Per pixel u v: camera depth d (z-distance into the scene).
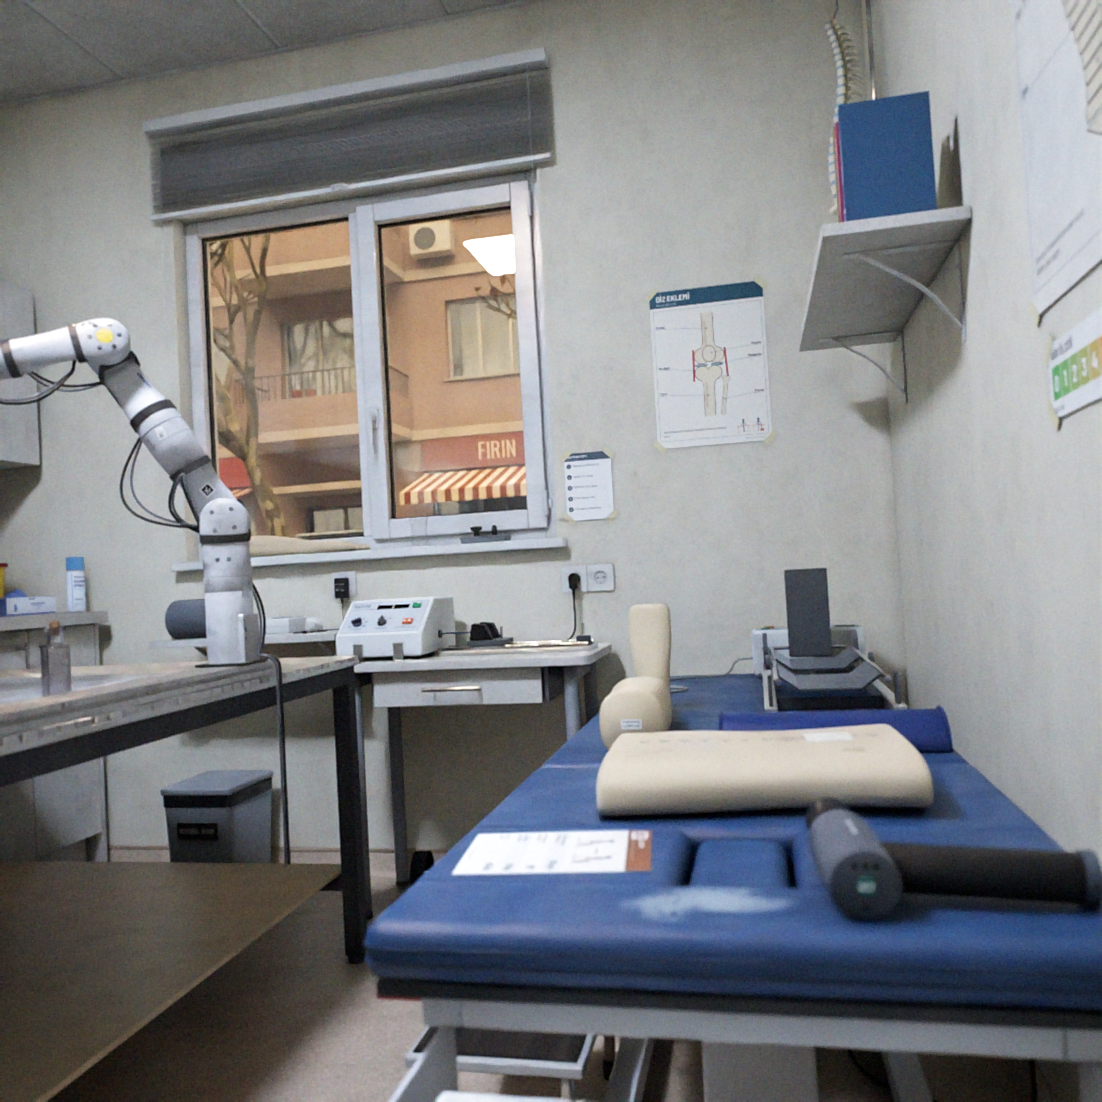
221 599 1.813
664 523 2.781
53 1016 1.547
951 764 1.350
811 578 2.408
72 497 3.238
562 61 2.879
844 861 0.781
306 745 3.024
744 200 2.747
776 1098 1.217
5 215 3.322
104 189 3.234
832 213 2.171
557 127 2.878
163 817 3.134
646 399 2.800
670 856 0.991
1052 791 1.338
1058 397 1.195
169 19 2.887
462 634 2.914
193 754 3.114
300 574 3.041
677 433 2.774
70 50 3.020
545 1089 1.662
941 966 0.730
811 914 0.803
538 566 2.864
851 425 2.668
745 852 1.013
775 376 2.718
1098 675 1.126
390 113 2.957
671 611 2.771
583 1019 0.838
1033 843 0.964
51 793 2.895
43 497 3.264
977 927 0.755
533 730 2.857
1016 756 1.519
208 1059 1.837
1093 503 1.107
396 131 2.952
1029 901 0.805
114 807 3.177
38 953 1.831
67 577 3.088
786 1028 0.799
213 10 2.855
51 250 3.277
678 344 2.778
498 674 2.471
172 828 2.775
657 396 2.789
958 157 1.654
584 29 2.865
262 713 3.061
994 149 1.427
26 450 3.154
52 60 3.069
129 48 3.026
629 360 2.814
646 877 0.924
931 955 0.734
